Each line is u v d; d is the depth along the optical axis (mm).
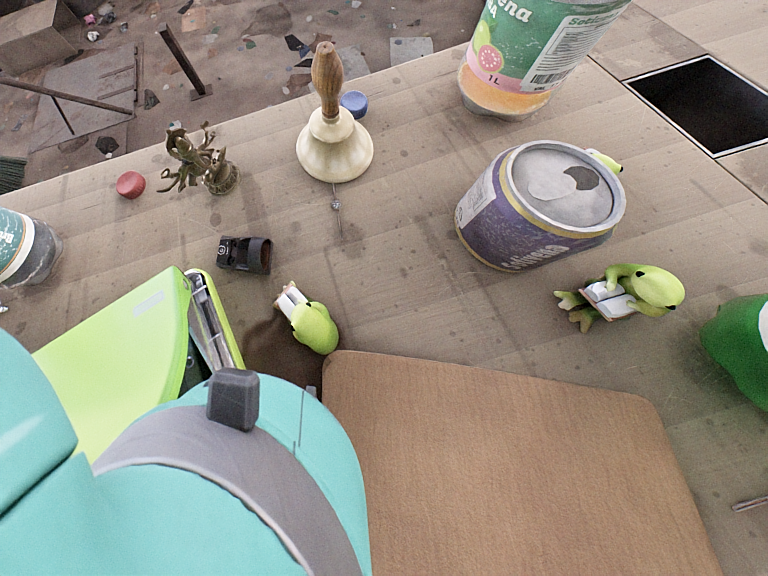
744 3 355
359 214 324
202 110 1411
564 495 202
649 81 347
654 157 294
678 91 367
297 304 267
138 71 1639
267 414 104
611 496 198
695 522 186
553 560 190
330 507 73
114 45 1814
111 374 216
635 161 296
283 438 81
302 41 1505
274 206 348
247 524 59
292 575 56
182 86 1518
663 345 230
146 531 53
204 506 59
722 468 197
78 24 2011
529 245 206
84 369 227
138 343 226
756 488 190
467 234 265
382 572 201
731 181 272
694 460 200
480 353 248
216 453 71
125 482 64
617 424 212
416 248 296
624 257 261
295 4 1661
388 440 230
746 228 254
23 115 1656
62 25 1990
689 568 179
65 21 1976
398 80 400
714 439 203
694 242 256
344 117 323
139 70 1642
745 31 338
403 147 352
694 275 246
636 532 189
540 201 195
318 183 351
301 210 339
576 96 340
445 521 206
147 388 200
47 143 1503
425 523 208
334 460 98
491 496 208
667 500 192
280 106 418
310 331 233
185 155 297
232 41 1613
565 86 349
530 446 215
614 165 246
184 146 291
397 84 397
